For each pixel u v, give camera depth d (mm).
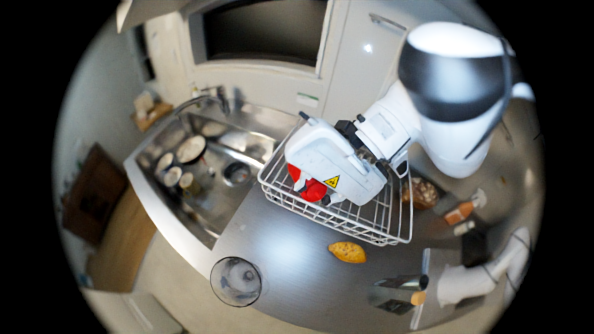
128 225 767
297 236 343
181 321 452
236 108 635
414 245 339
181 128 658
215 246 296
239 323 619
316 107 490
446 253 295
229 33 408
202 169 631
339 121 274
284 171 452
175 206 425
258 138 552
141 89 895
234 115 603
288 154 185
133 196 979
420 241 346
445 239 344
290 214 375
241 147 653
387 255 323
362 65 304
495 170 185
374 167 228
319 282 279
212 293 728
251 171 663
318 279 283
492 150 170
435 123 71
